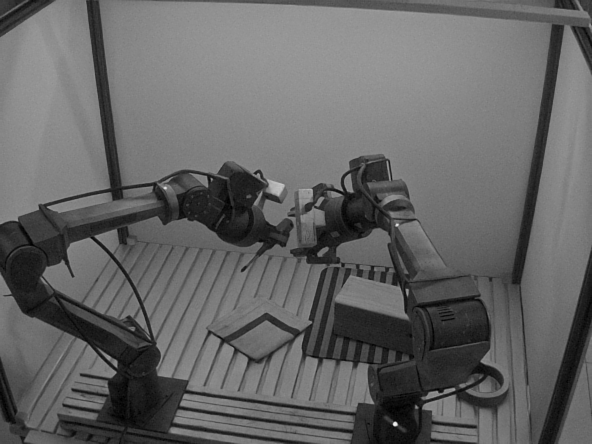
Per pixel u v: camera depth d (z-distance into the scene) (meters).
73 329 1.105
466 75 1.423
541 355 1.275
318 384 1.383
